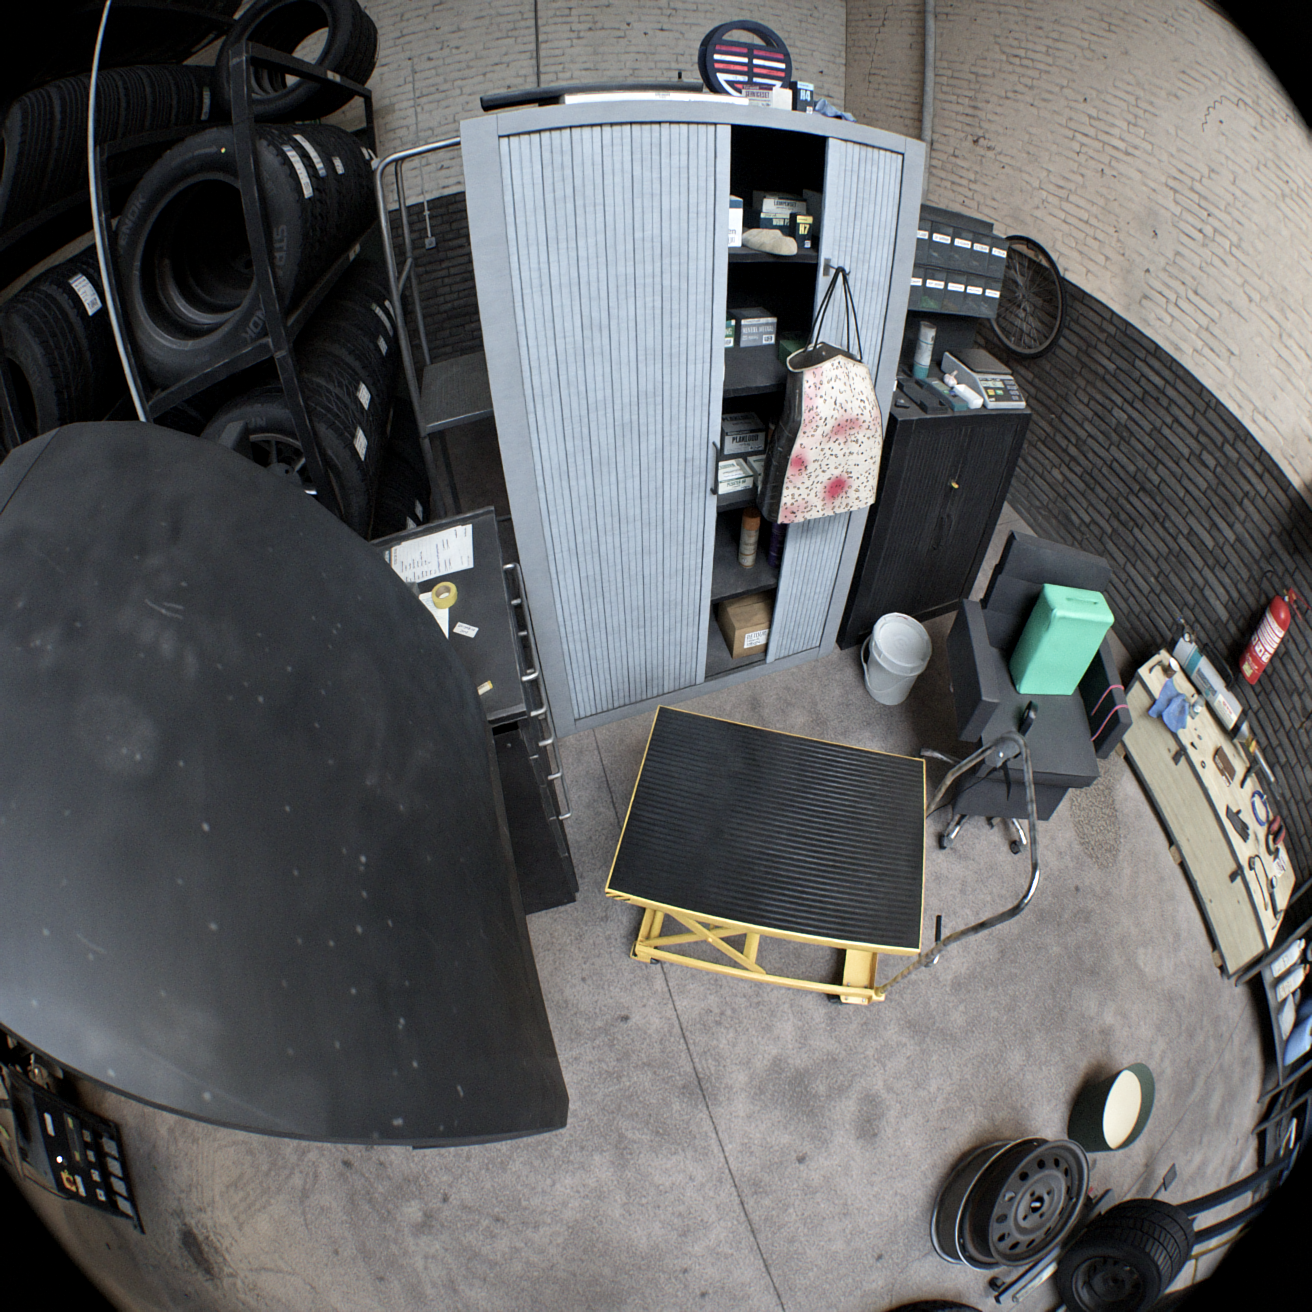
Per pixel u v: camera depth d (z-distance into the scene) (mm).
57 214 425
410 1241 943
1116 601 2361
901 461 1779
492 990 421
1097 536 2426
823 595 2121
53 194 364
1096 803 1806
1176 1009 1115
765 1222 1049
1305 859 876
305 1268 743
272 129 783
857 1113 1248
